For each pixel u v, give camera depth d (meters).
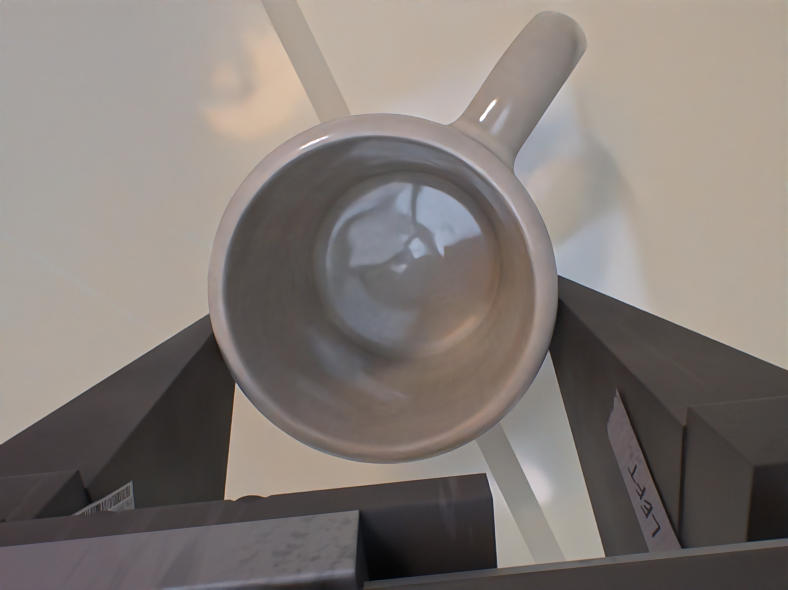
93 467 0.080
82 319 0.231
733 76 0.191
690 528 0.076
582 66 0.196
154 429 0.096
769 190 0.196
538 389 0.215
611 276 0.206
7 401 0.241
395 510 0.055
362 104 0.206
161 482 0.096
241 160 0.214
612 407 0.100
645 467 0.087
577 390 0.121
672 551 0.053
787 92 0.190
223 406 0.132
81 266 0.228
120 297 0.228
